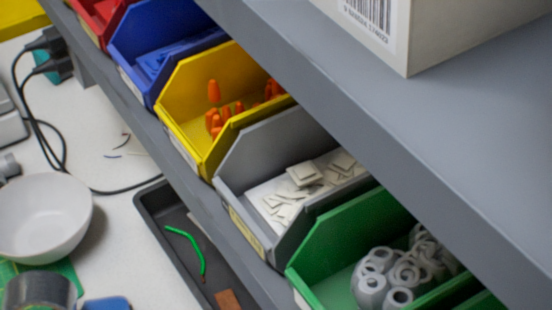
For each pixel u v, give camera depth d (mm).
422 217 374
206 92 824
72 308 1015
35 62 1474
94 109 1395
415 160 358
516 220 330
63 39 1097
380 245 690
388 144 374
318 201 642
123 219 1200
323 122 428
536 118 374
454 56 413
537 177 347
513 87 391
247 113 725
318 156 778
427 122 378
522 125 371
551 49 411
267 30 444
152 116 851
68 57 1120
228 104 850
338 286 668
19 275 1016
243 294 1079
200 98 825
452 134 370
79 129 1359
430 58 403
